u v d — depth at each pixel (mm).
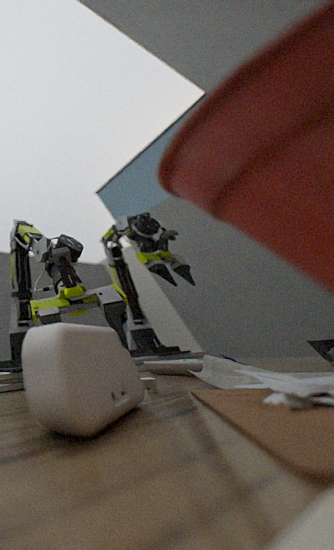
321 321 1681
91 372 182
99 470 108
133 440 139
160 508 79
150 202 3315
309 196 77
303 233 82
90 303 331
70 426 146
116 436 148
